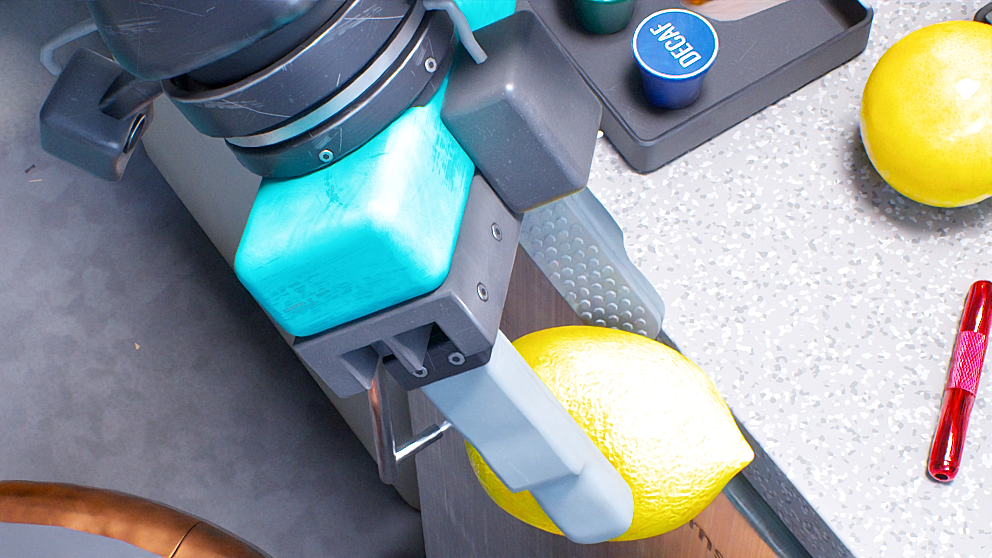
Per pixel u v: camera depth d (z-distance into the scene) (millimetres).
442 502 1491
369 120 521
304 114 519
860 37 986
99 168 597
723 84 992
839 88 993
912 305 941
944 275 947
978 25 921
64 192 2074
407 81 521
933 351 931
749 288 949
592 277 624
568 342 612
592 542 594
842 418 919
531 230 615
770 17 1008
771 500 939
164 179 2076
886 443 913
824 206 966
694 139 973
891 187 968
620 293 626
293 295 526
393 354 552
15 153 2097
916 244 955
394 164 514
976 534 892
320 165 527
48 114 584
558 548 1289
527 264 1055
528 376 560
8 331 2009
